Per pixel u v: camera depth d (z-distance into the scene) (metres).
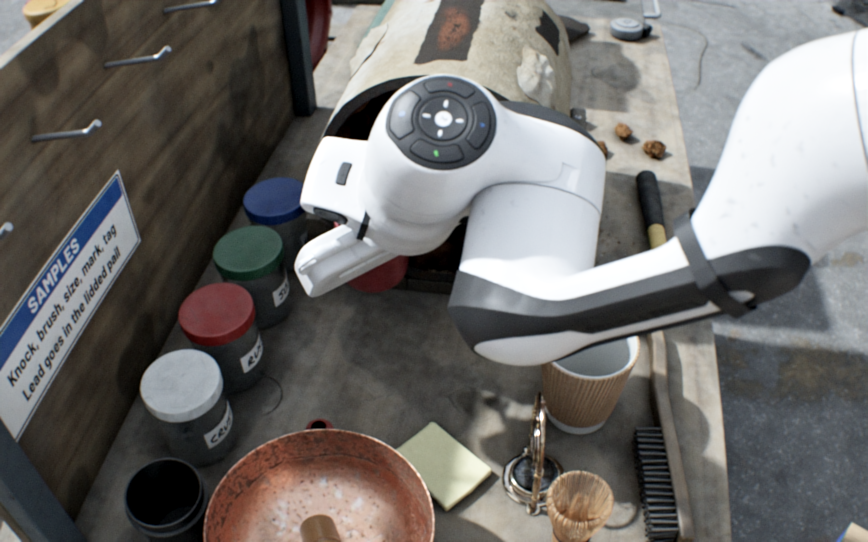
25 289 0.633
